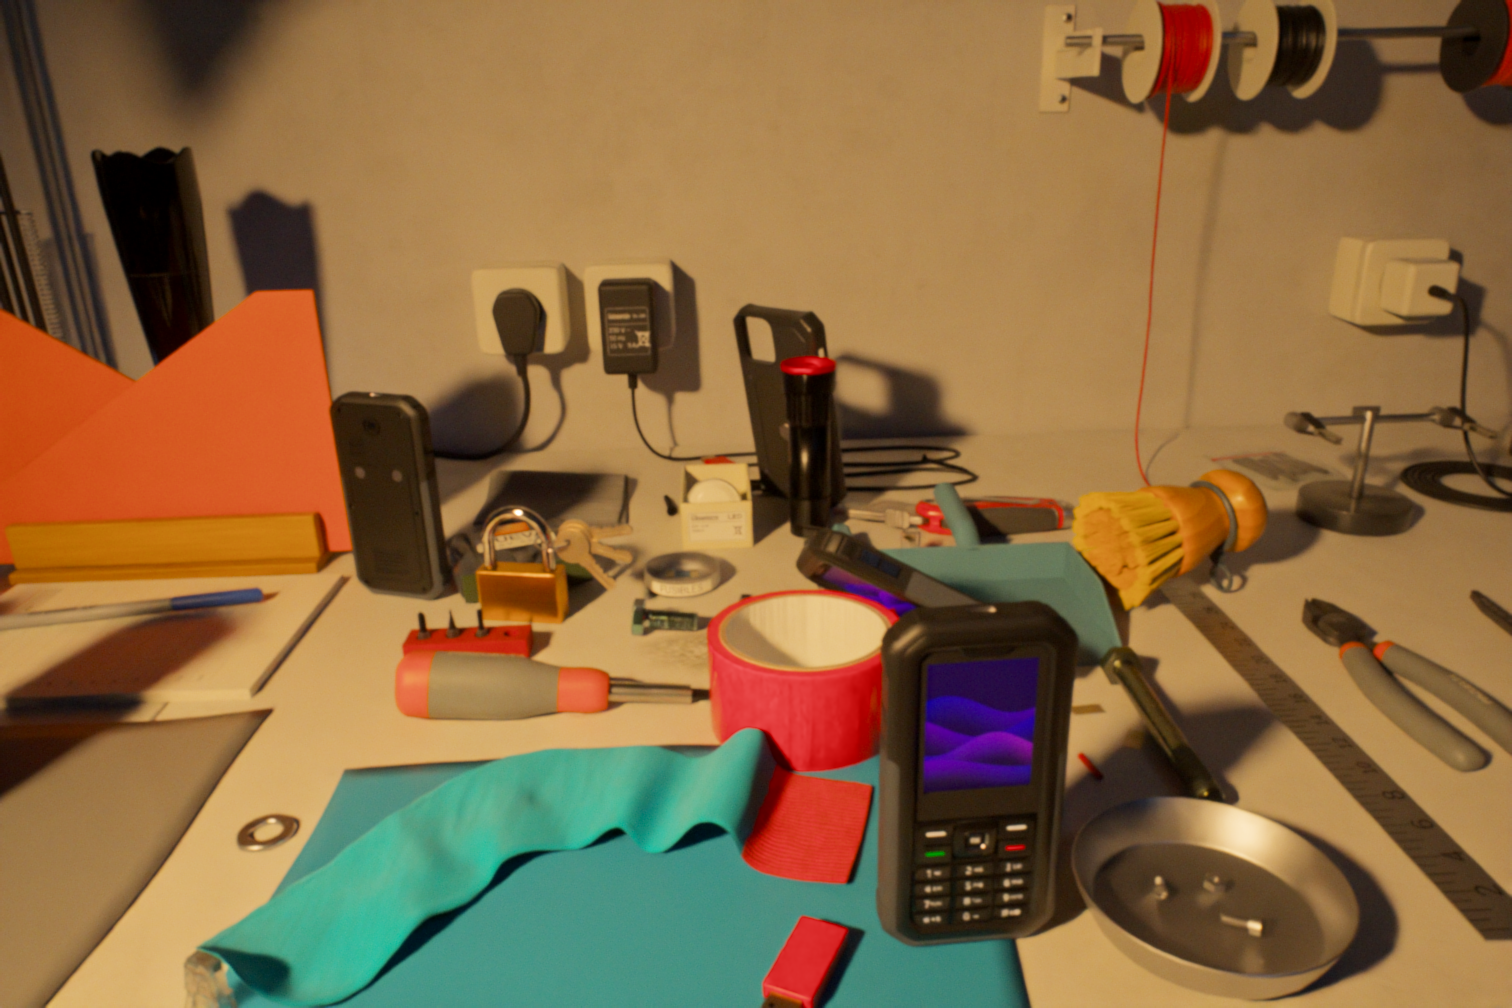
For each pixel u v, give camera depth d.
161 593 0.685
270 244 0.899
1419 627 0.610
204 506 0.723
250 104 0.861
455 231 0.901
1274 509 0.785
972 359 0.956
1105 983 0.374
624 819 0.444
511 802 0.466
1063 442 0.948
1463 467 0.851
